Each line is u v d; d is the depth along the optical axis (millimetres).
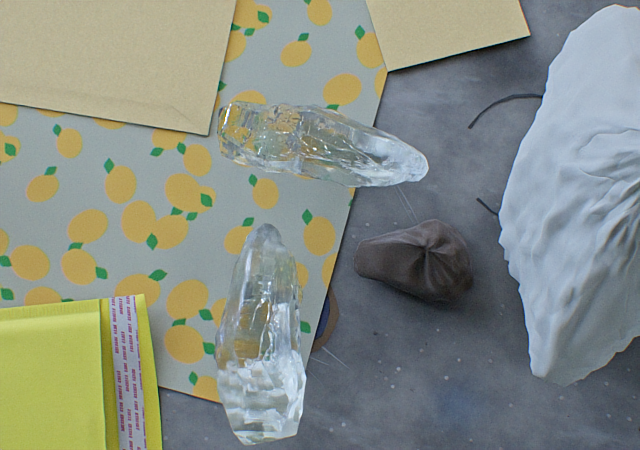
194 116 841
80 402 776
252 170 832
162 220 823
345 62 854
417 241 781
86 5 866
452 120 842
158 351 798
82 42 858
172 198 827
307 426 786
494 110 844
